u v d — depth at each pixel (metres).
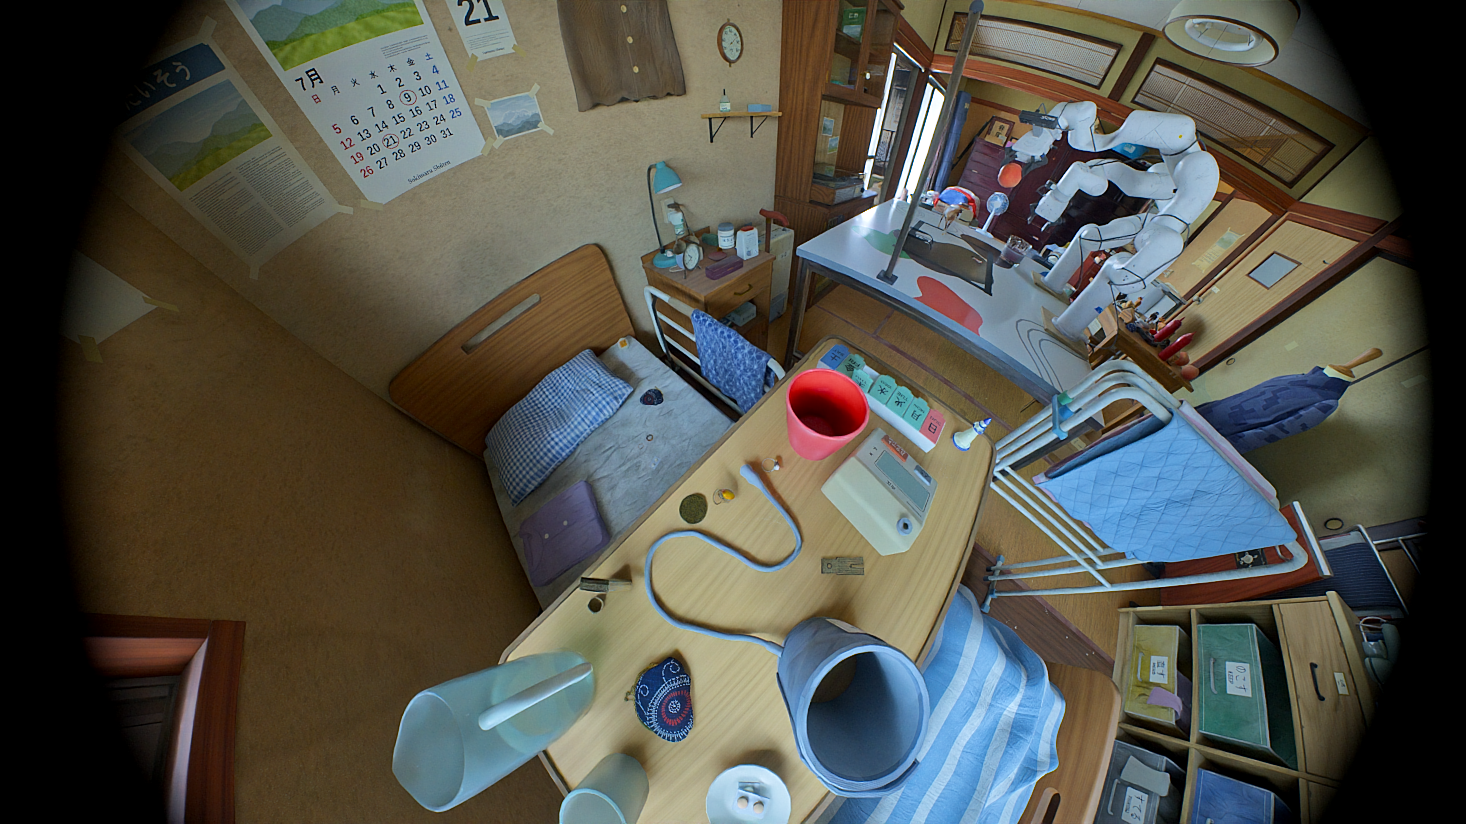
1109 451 0.293
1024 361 0.534
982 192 2.928
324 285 0.266
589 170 0.645
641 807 0.134
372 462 0.367
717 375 0.893
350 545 0.234
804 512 0.332
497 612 0.476
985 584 0.826
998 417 1.263
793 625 0.261
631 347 1.042
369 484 0.334
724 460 0.374
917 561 0.287
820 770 0.106
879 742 0.129
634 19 0.377
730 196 1.130
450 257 0.491
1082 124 0.309
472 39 0.230
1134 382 0.231
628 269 0.997
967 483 0.336
